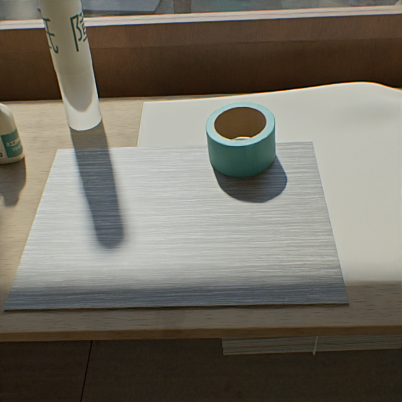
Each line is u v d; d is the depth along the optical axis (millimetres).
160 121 829
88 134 813
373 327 549
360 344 764
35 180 740
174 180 722
